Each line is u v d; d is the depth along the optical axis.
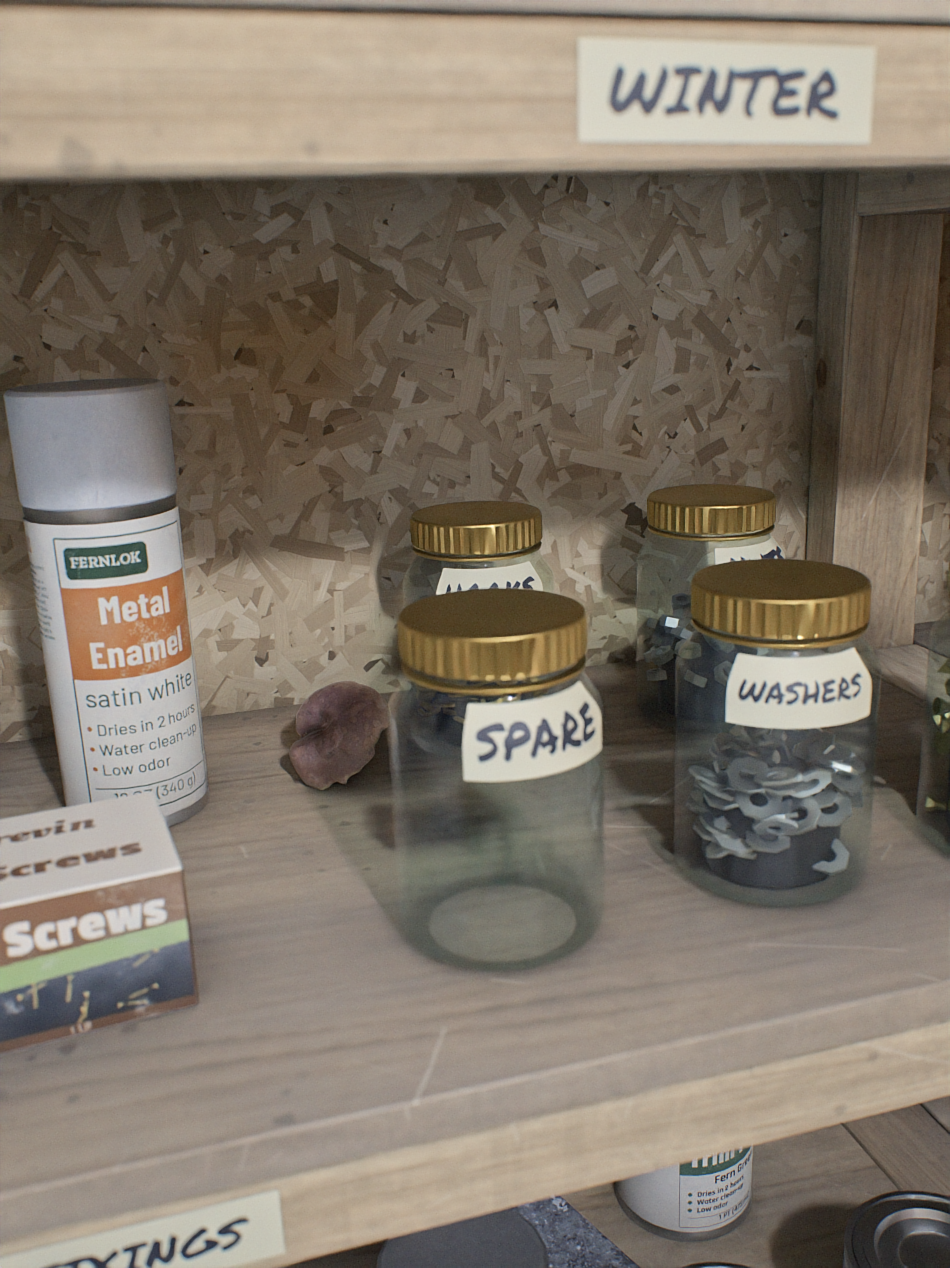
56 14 0.263
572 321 0.702
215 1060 0.389
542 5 0.290
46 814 0.446
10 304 0.614
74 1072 0.386
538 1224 0.644
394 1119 0.366
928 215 0.708
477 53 0.291
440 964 0.439
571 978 0.427
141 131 0.274
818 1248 0.723
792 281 0.735
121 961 0.403
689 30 0.304
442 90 0.291
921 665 0.744
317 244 0.649
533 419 0.711
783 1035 0.402
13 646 0.660
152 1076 0.383
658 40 0.302
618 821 0.548
